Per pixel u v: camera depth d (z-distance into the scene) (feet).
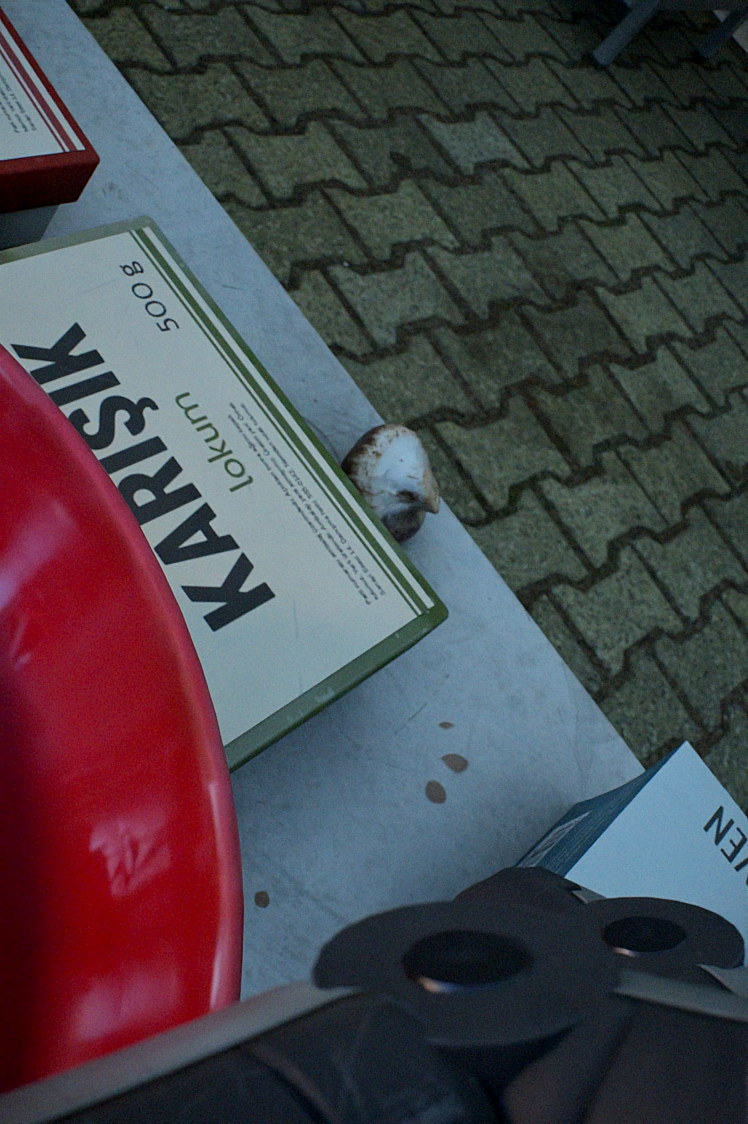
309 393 1.811
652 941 0.512
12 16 1.889
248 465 1.427
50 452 0.899
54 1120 0.234
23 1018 0.861
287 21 7.110
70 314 1.395
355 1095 0.256
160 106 6.024
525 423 6.294
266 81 6.651
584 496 6.250
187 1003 0.753
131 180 1.840
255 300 1.852
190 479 1.369
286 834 1.406
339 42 7.301
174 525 1.323
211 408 1.441
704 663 6.090
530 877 0.587
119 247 1.495
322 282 5.991
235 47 6.666
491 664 1.729
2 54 1.561
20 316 1.352
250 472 1.423
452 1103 0.265
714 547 6.659
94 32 6.054
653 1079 0.265
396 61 7.549
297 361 1.833
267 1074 0.255
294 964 1.322
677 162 9.070
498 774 1.630
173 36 6.406
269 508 1.411
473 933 0.323
